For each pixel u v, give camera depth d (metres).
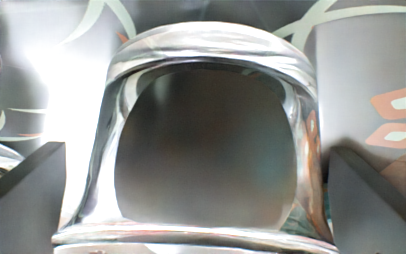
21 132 0.224
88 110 0.201
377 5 0.135
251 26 0.148
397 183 0.239
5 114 0.211
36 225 0.112
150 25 0.153
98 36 0.160
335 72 0.163
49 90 0.191
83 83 0.184
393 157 0.212
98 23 0.154
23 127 0.220
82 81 0.183
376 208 0.095
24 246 0.104
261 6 0.141
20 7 0.151
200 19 0.148
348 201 0.115
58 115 0.207
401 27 0.141
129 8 0.147
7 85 0.191
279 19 0.144
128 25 0.154
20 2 0.149
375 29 0.143
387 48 0.150
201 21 0.149
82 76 0.180
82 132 0.218
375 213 0.096
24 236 0.104
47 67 0.177
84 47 0.165
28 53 0.171
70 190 0.281
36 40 0.165
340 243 0.119
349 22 0.142
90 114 0.203
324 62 0.159
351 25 0.143
